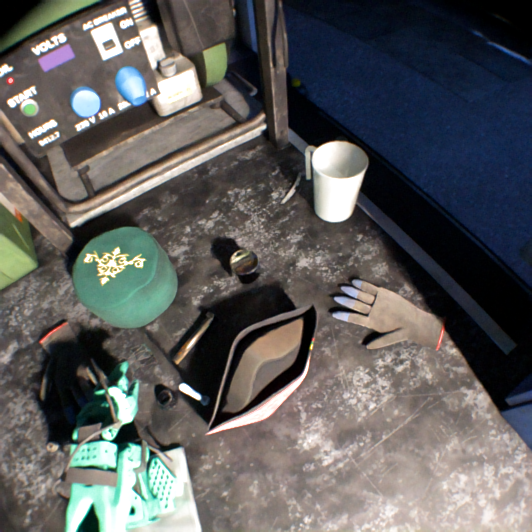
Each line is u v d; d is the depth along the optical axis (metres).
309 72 2.014
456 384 0.564
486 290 0.800
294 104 1.207
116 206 0.828
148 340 0.653
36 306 0.714
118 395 0.473
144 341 0.653
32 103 0.539
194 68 0.757
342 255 0.706
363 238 0.722
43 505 0.521
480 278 0.814
